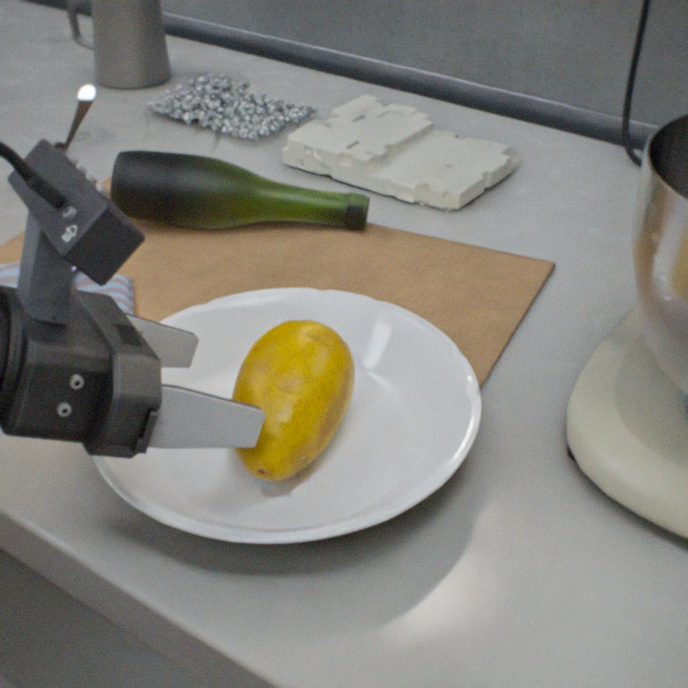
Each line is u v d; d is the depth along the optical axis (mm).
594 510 586
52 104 1132
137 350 503
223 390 664
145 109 1119
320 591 533
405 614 521
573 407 624
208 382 668
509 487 602
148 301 769
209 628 512
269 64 1248
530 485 604
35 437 492
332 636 508
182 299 772
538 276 804
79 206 456
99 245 447
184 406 509
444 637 508
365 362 674
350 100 1143
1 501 589
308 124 999
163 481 590
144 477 577
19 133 1061
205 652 513
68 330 503
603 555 556
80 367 485
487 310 761
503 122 1090
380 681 486
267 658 497
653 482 559
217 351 678
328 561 552
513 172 981
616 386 626
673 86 1002
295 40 1258
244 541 515
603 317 761
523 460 623
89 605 570
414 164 949
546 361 712
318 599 529
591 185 958
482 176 928
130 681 856
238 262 820
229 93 1130
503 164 952
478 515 582
